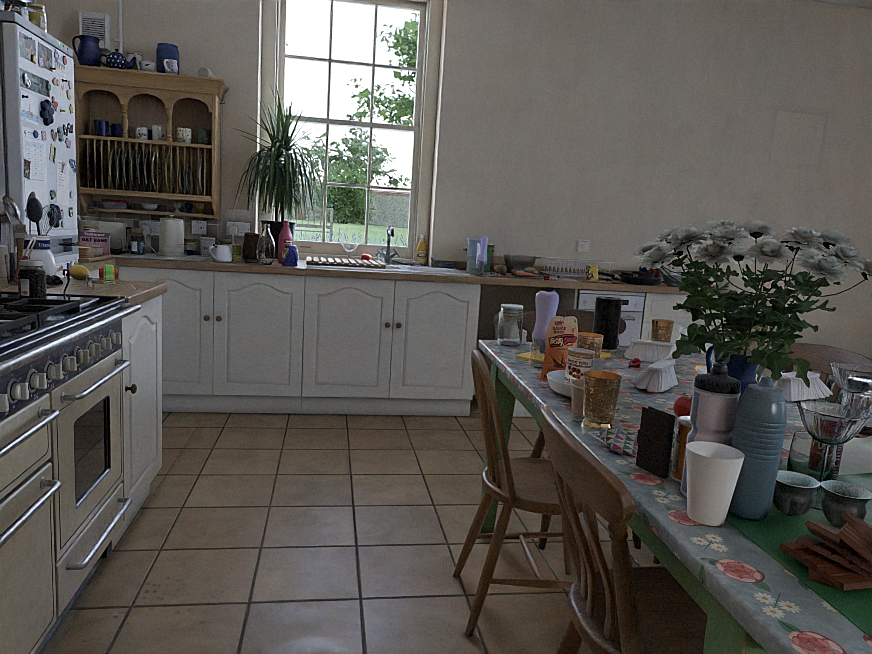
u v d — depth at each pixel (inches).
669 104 180.14
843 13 184.01
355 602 80.71
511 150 175.10
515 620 79.12
